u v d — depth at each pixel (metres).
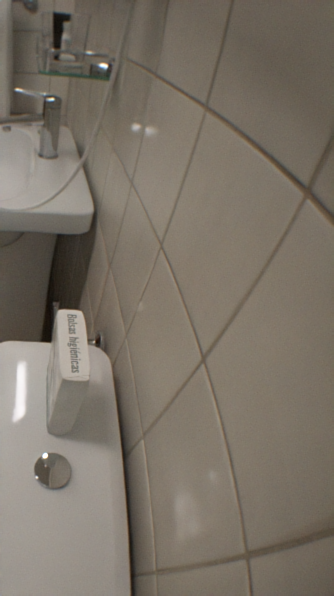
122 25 0.376
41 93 0.632
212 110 0.207
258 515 0.167
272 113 0.141
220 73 0.182
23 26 0.814
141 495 0.366
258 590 0.150
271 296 0.170
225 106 0.188
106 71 0.435
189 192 0.267
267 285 0.173
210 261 0.242
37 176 0.697
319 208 0.124
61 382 0.314
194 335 0.274
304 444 0.138
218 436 0.225
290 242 0.149
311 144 0.118
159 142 0.320
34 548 0.333
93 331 0.678
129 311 0.453
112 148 0.514
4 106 0.977
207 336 0.249
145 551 0.331
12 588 0.310
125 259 0.470
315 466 0.128
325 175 0.114
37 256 0.924
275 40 0.116
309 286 0.137
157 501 0.321
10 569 0.321
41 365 0.463
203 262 0.253
